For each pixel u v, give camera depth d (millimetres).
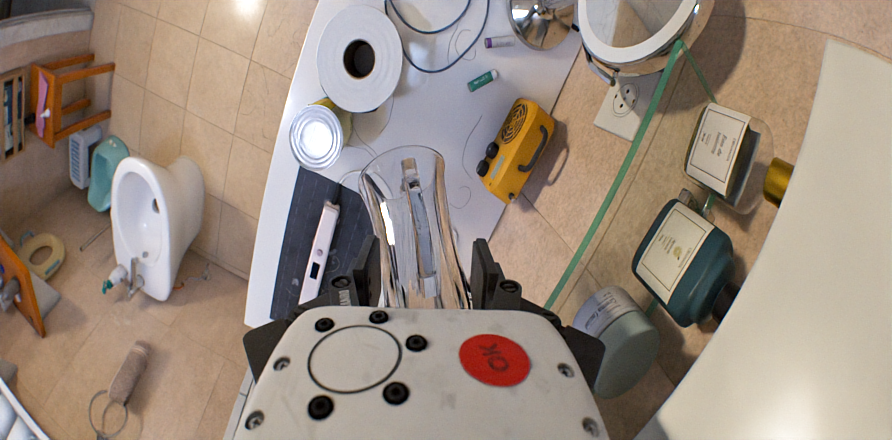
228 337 1124
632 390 223
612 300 187
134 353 706
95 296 751
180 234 1016
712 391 60
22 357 328
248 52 1040
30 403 289
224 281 1326
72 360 528
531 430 58
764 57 154
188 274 1202
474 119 483
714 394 59
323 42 325
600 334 179
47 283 565
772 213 140
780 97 138
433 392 67
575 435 57
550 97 484
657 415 75
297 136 358
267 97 1126
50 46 502
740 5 178
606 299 189
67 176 864
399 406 63
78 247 790
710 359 64
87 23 700
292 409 60
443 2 408
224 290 1288
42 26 404
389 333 87
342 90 350
